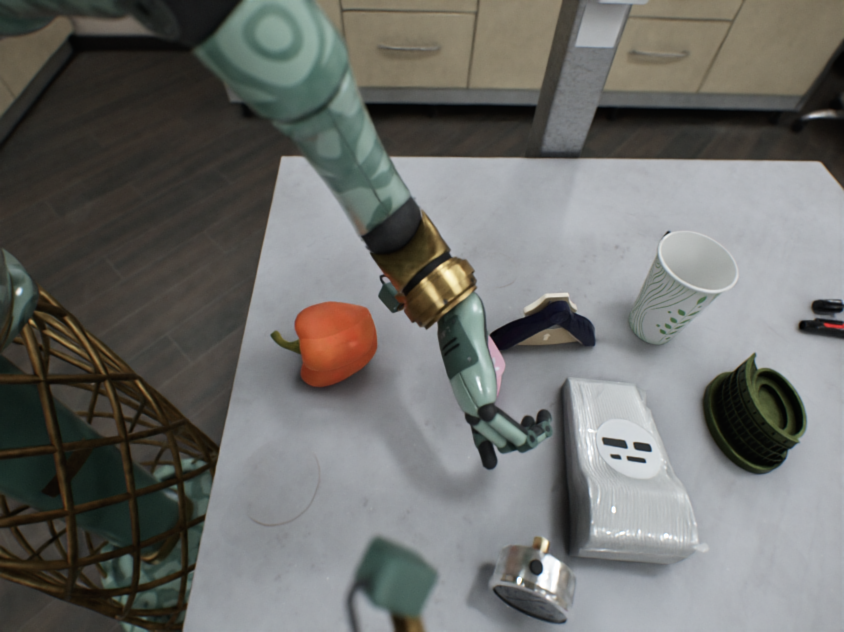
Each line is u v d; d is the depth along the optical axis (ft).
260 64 0.696
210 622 1.214
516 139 6.965
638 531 1.194
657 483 1.294
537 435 1.182
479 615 1.245
